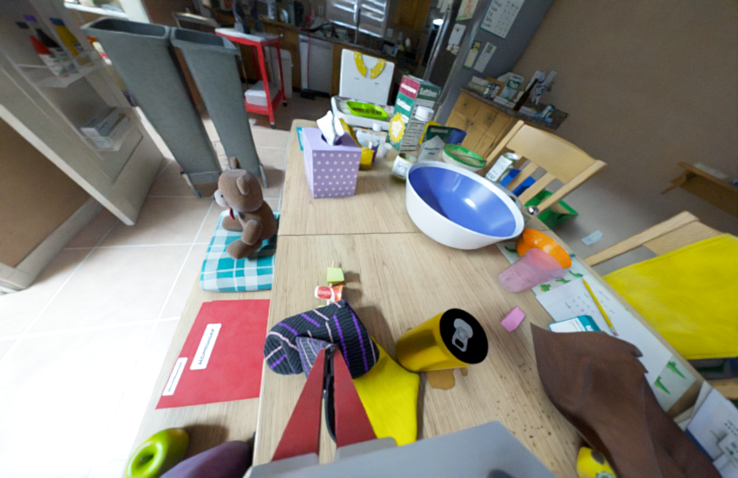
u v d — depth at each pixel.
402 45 3.558
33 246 0.806
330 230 0.392
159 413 0.357
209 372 0.404
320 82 3.466
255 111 2.097
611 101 1.326
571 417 0.254
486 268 0.420
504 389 0.263
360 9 3.063
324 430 0.199
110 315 0.782
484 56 1.826
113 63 0.727
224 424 0.368
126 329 0.765
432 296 0.340
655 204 1.171
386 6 3.192
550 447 0.229
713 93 0.940
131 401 0.640
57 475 0.509
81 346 0.699
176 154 1.067
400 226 0.450
